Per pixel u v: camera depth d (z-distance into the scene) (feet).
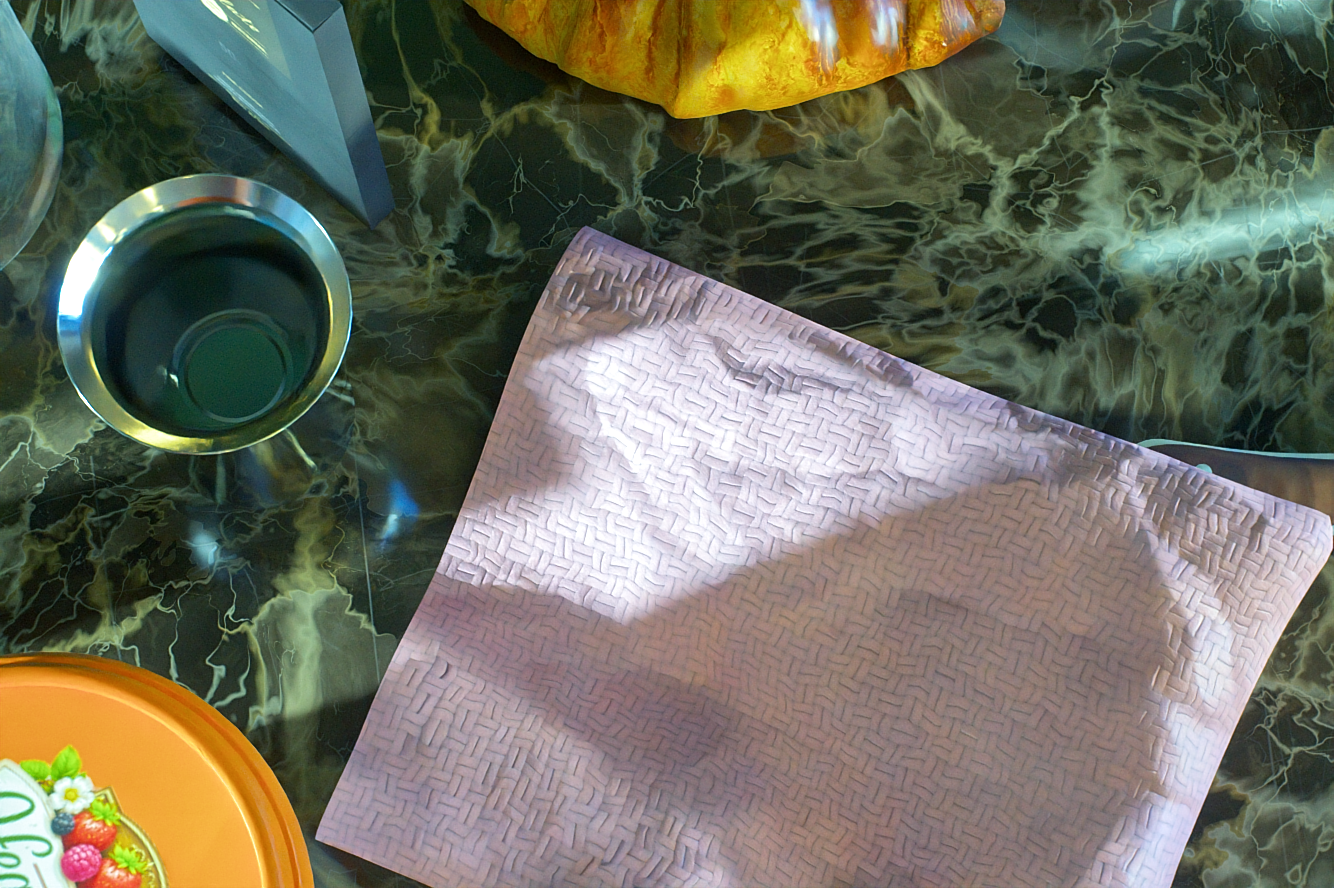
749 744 2.348
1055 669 2.274
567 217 2.481
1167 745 2.254
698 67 2.412
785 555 2.325
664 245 2.475
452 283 2.466
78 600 2.399
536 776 2.307
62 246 2.474
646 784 2.313
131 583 2.402
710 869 2.288
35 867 1.981
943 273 2.470
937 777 2.285
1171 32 2.524
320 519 2.416
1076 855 2.252
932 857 2.286
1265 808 2.359
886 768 2.300
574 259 2.411
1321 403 2.443
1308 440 2.435
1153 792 2.251
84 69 2.513
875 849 2.312
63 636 2.391
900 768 2.295
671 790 2.311
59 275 2.467
